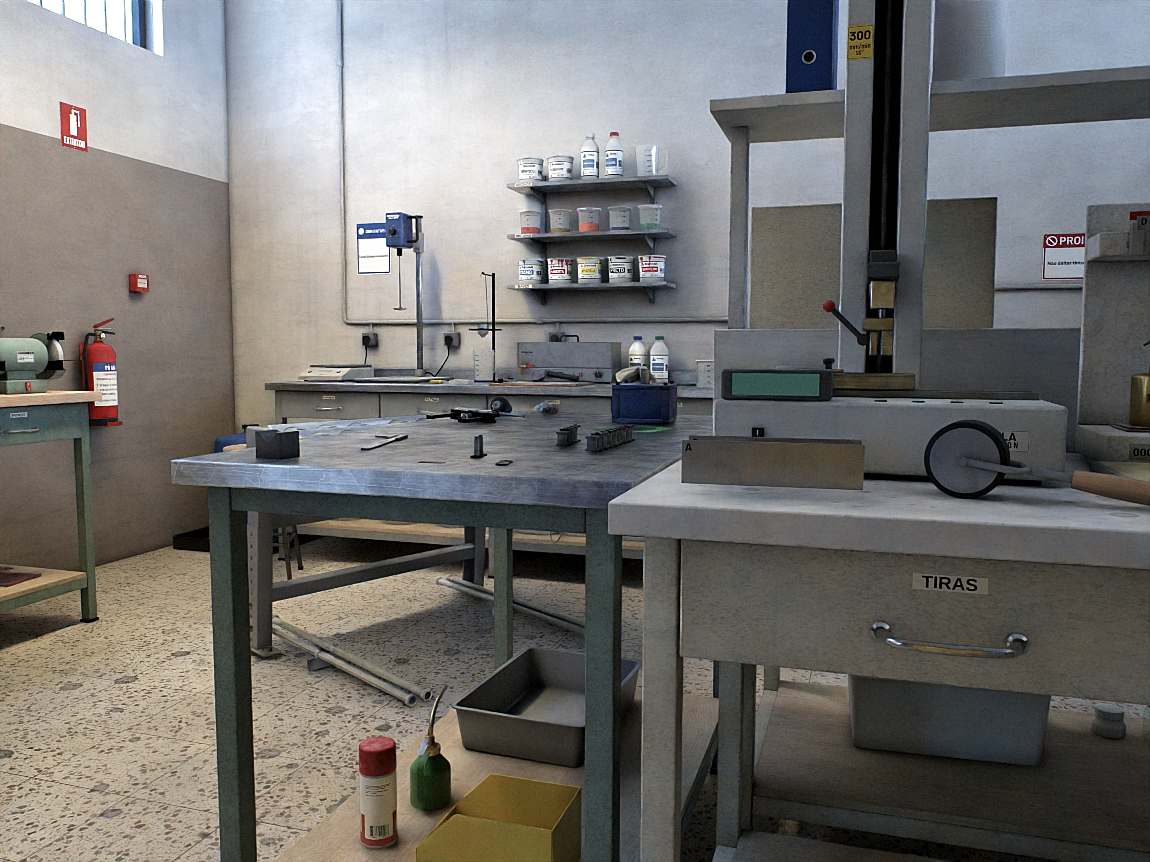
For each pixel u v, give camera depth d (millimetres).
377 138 4992
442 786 1717
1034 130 4011
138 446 4703
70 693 2815
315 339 5212
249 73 5207
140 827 2026
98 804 2127
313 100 5094
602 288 4566
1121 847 1612
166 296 4861
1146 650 860
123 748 2428
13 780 2242
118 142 4517
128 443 4638
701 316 4527
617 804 1224
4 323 3946
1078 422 1376
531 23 4674
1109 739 2027
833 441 1060
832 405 1152
